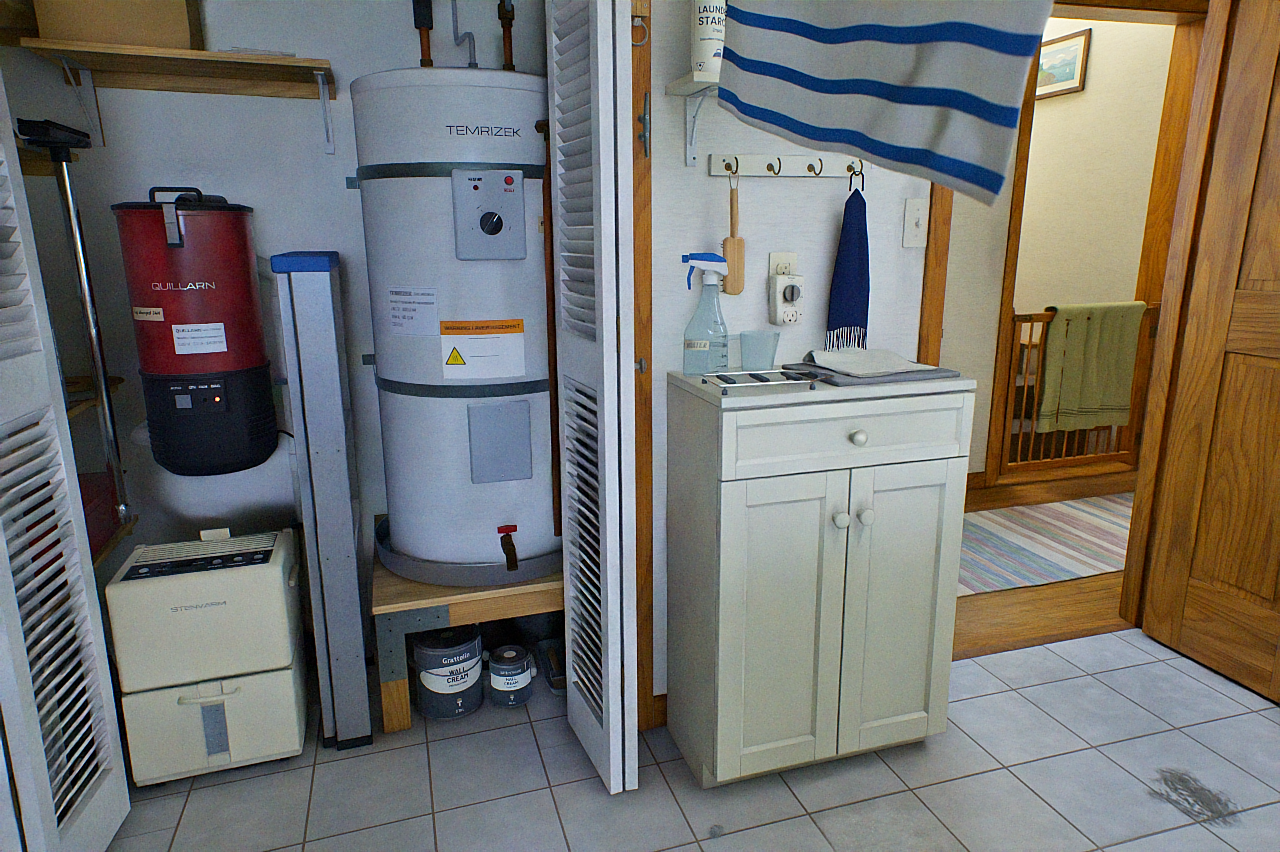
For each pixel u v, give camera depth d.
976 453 3.773
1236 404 2.130
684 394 1.699
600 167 1.448
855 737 1.784
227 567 1.744
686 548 1.760
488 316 1.896
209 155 2.190
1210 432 2.199
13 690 1.342
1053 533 3.246
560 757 1.892
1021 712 2.064
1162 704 2.104
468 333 1.896
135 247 1.911
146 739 1.754
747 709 1.689
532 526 2.053
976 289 3.576
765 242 1.820
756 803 1.738
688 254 1.770
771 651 1.676
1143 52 3.963
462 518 2.001
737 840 1.635
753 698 1.687
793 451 1.587
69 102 2.077
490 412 1.934
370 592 2.579
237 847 1.637
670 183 1.724
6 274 1.379
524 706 2.093
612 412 1.556
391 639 1.938
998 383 3.706
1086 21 4.255
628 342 1.535
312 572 1.838
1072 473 4.052
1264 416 2.067
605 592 1.646
